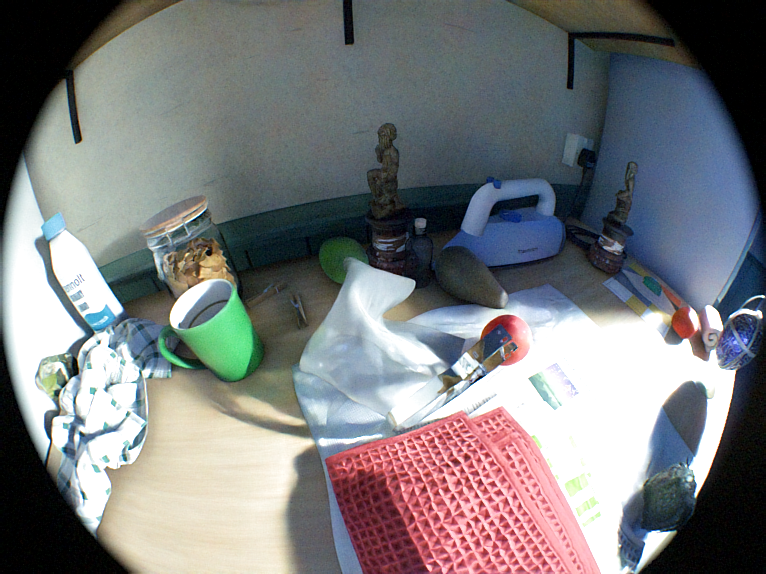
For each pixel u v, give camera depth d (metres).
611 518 0.076
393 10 0.219
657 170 0.290
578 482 0.111
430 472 0.140
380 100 0.313
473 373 0.197
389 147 0.281
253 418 0.201
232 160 0.302
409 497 0.125
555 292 0.328
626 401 0.172
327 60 0.254
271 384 0.234
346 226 0.420
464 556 0.084
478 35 0.261
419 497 0.123
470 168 0.426
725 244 0.154
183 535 0.089
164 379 0.223
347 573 0.094
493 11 0.228
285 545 0.109
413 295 0.341
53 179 0.137
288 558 0.100
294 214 0.378
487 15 0.234
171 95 0.200
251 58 0.217
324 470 0.166
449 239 0.466
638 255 0.405
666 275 0.328
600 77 0.324
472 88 0.327
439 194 0.430
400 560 0.091
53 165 0.125
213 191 0.318
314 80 0.269
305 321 0.295
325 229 0.411
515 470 0.129
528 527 0.091
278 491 0.147
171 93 0.198
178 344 0.270
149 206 0.282
